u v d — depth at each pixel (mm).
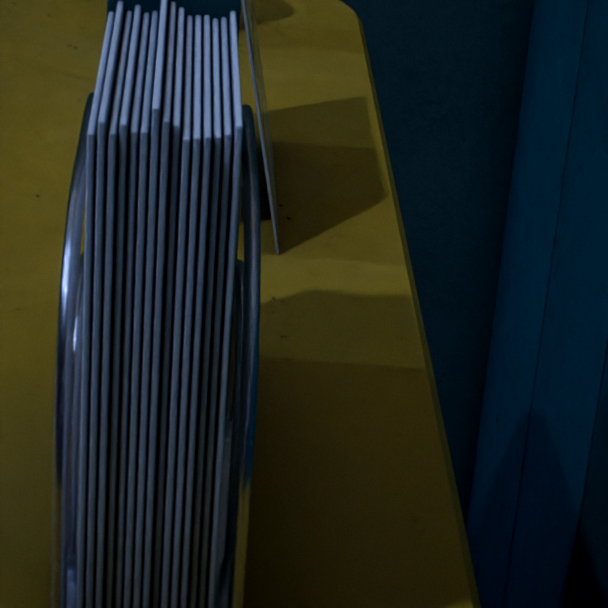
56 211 544
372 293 520
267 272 524
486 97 1236
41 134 603
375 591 378
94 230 303
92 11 746
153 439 313
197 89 312
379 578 383
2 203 544
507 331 1250
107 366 305
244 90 677
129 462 315
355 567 386
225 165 296
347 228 564
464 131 1244
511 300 1241
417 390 467
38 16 729
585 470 1016
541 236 1153
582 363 1032
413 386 469
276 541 391
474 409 1342
